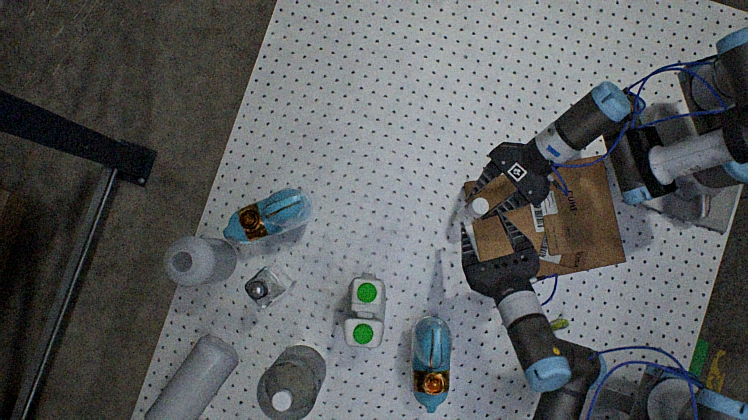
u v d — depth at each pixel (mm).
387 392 1230
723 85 907
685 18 1276
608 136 1019
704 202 1185
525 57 1271
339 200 1253
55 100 2030
